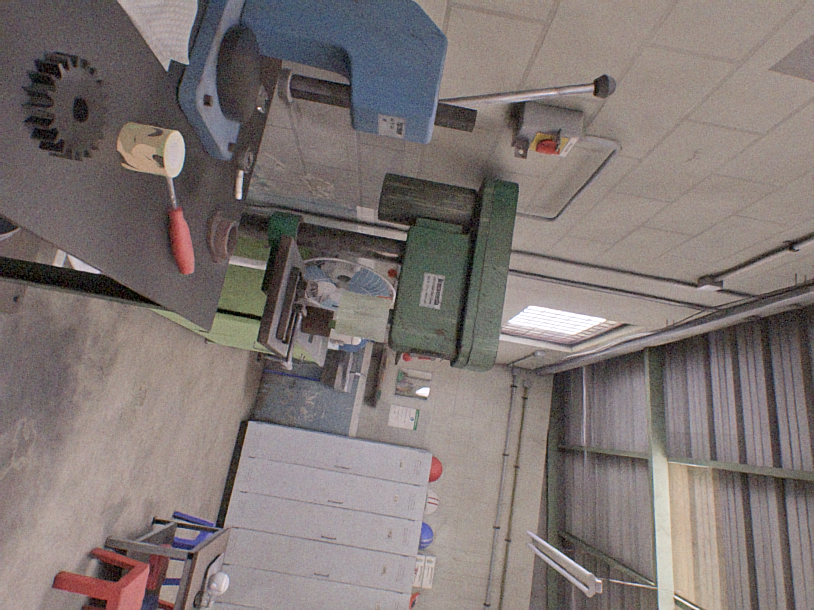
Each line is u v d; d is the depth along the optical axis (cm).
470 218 157.2
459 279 151.2
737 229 174.3
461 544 512.2
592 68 114.1
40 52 42.7
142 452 284.4
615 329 353.9
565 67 115.2
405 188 156.4
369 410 534.2
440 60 75.7
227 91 71.9
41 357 186.3
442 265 151.8
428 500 483.7
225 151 79.2
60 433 206.1
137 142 55.8
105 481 249.3
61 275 93.7
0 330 164.3
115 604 222.9
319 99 77.1
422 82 74.7
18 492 187.2
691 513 329.1
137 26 55.1
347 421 530.2
